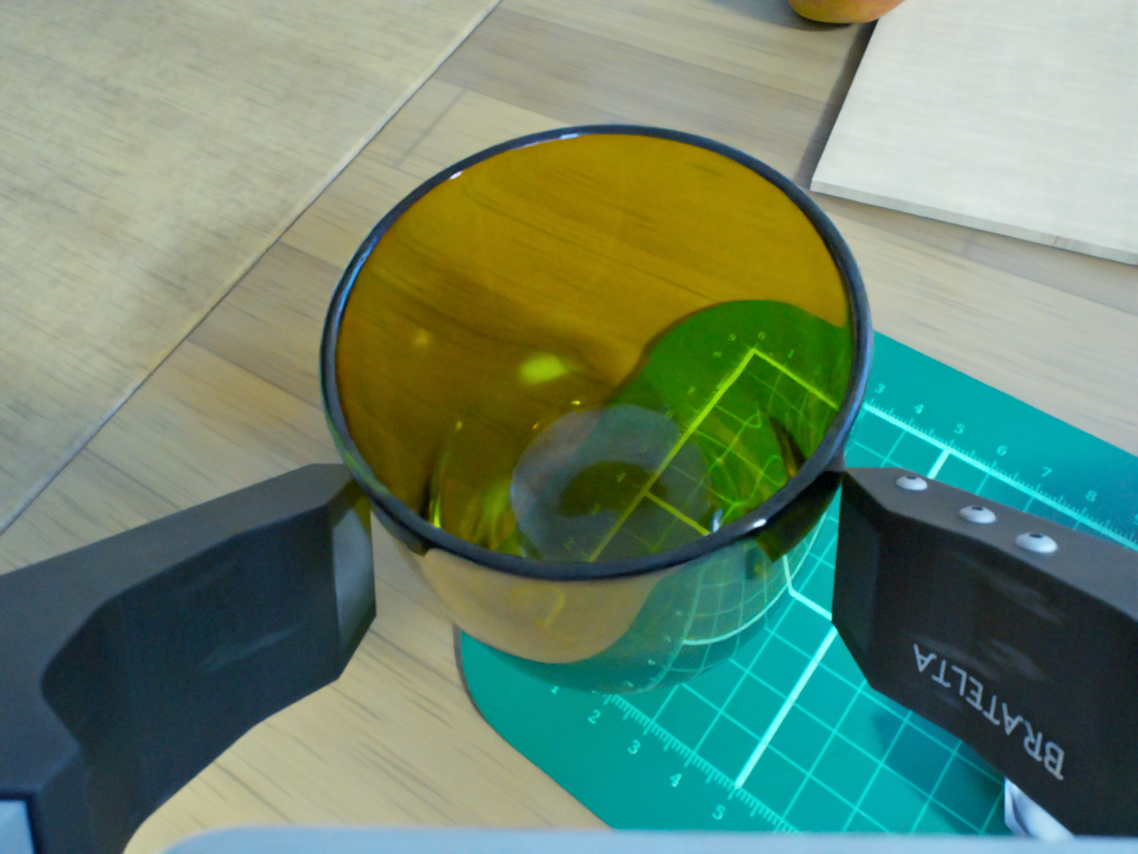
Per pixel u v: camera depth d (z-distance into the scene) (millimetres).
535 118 264
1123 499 181
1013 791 142
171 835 172
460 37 288
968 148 232
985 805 156
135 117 286
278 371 226
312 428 216
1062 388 198
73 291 249
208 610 94
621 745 168
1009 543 94
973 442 192
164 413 224
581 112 263
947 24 257
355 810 170
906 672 106
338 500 114
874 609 110
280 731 180
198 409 223
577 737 170
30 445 224
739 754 165
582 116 262
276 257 247
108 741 80
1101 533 178
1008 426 193
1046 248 218
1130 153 225
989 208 221
